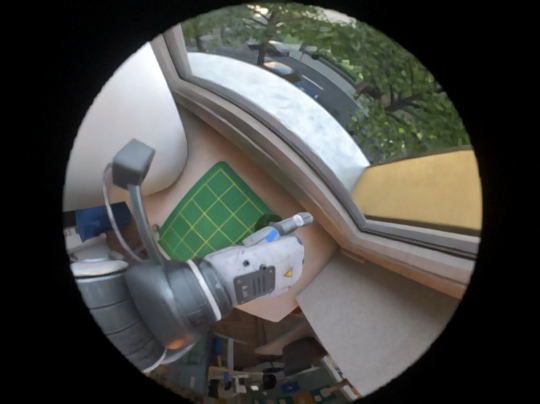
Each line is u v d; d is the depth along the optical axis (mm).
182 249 240
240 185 264
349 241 209
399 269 100
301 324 315
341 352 85
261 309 296
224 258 85
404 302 74
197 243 249
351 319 142
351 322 136
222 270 78
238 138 175
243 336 1153
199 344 598
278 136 155
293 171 170
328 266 324
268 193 281
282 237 128
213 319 51
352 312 155
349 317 150
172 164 162
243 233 271
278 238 124
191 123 225
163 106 69
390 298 108
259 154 179
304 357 198
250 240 112
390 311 87
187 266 64
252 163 269
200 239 250
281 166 172
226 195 259
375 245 151
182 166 215
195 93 121
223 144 252
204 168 247
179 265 62
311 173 170
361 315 133
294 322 1306
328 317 188
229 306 64
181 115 213
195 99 127
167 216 231
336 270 288
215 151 249
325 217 202
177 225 236
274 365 1238
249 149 188
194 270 64
